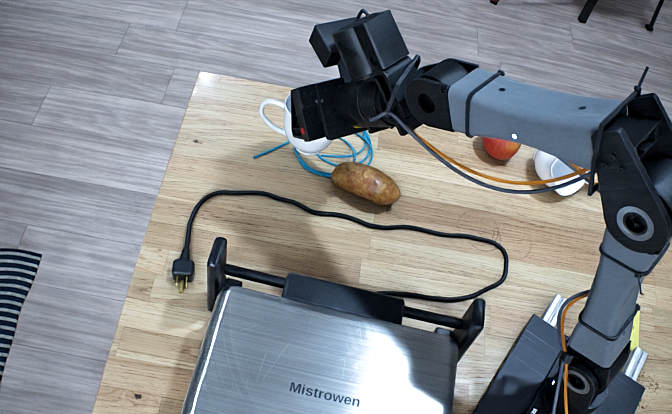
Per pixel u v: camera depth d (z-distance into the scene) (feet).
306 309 2.747
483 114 2.273
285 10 8.772
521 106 2.191
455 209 3.603
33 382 5.632
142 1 8.459
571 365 2.603
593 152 1.995
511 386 2.992
